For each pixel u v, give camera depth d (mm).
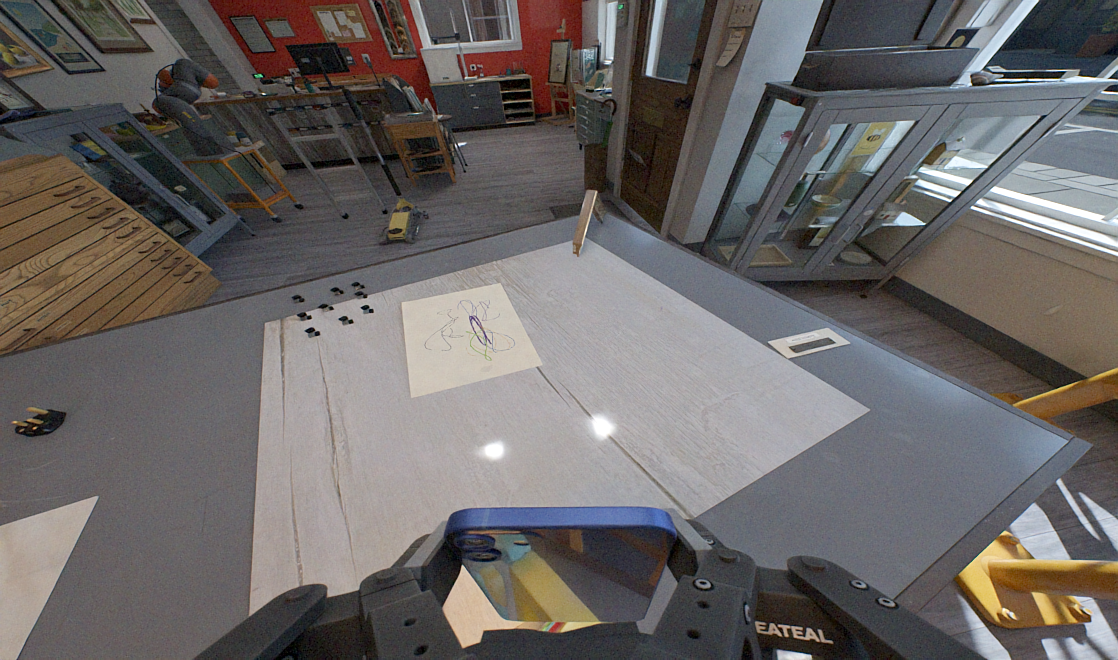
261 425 493
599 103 3009
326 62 3596
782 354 547
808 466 410
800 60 1385
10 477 452
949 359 1463
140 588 350
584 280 739
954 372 1410
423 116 3055
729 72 1432
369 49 4888
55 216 1463
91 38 2721
